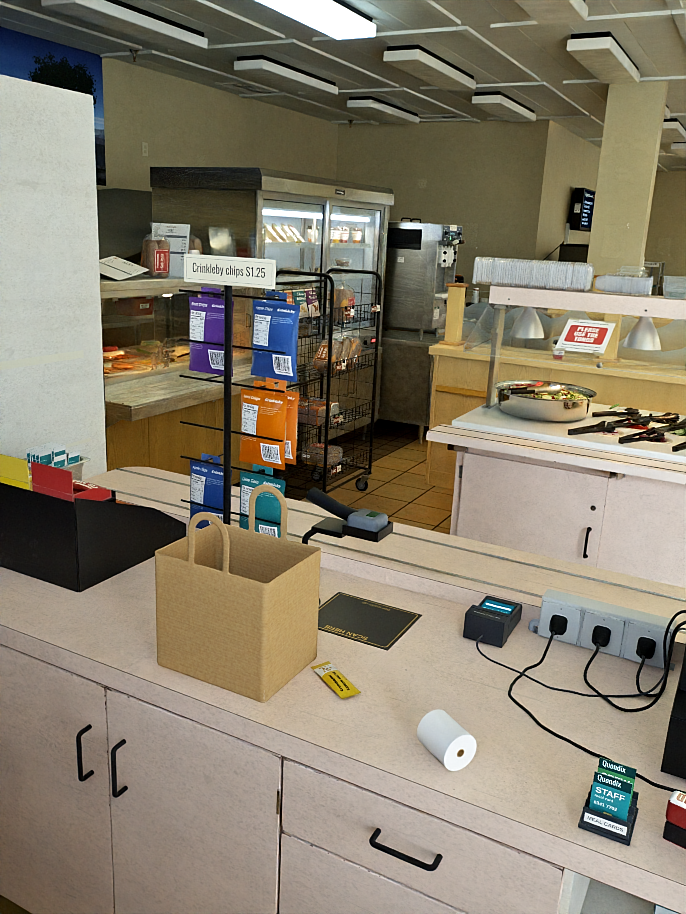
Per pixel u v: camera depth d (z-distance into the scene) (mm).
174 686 1501
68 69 6255
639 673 1560
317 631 1606
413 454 6373
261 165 8725
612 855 1138
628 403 4865
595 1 4423
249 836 1479
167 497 2531
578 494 3404
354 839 1359
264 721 1408
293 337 1893
